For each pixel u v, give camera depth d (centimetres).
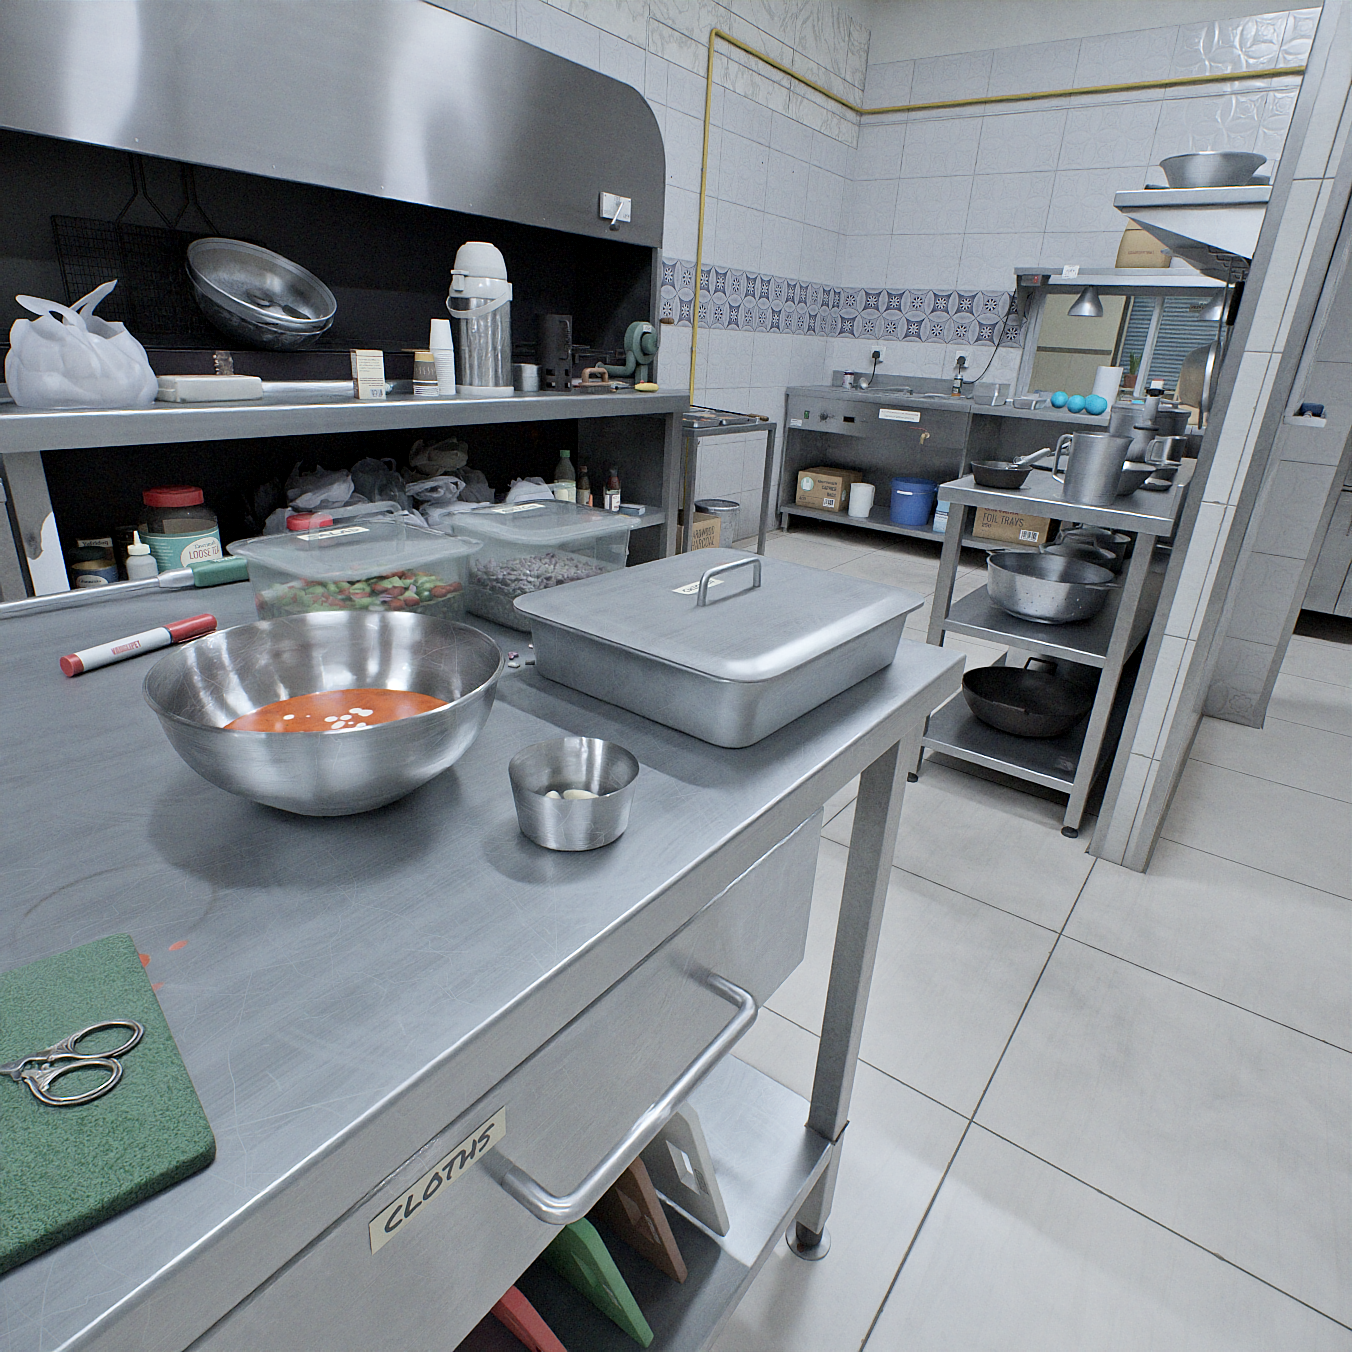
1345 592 382.1
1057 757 230.7
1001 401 461.1
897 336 529.4
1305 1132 139.6
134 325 226.4
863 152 512.1
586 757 55.7
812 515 532.0
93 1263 27.3
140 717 63.3
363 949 41.6
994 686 263.7
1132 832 206.2
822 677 70.3
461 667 61.6
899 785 90.1
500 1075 39.2
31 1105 31.5
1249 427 171.2
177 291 235.7
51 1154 29.8
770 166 447.1
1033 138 458.5
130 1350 26.8
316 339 240.2
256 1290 30.9
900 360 532.3
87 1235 28.2
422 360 247.9
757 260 459.7
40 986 37.0
